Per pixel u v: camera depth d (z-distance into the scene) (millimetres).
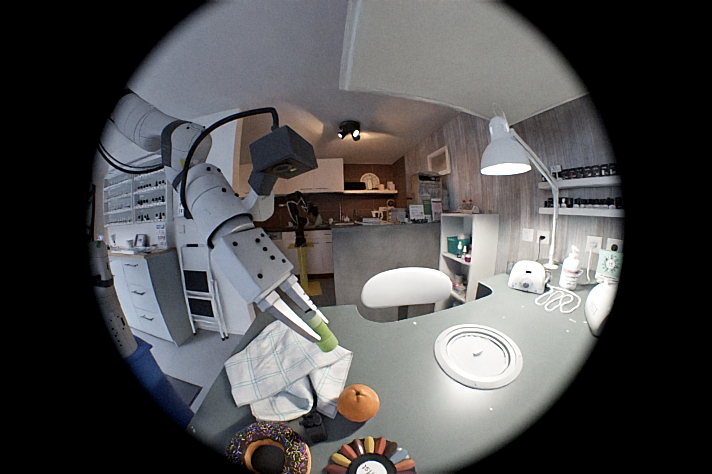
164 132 133
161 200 947
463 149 1302
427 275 616
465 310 394
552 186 494
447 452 80
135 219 881
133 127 105
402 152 2517
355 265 1297
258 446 85
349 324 394
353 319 416
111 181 799
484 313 360
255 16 359
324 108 1283
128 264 653
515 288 436
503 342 239
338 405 154
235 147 1101
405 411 156
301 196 2159
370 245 1301
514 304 357
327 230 2540
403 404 168
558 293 322
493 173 530
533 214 725
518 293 406
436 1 146
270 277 173
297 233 2131
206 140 183
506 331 268
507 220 931
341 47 645
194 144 130
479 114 546
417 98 511
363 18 209
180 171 176
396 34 251
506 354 210
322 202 3083
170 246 1038
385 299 622
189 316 1006
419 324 371
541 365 145
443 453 80
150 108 119
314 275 2624
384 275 621
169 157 154
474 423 107
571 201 459
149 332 717
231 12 294
